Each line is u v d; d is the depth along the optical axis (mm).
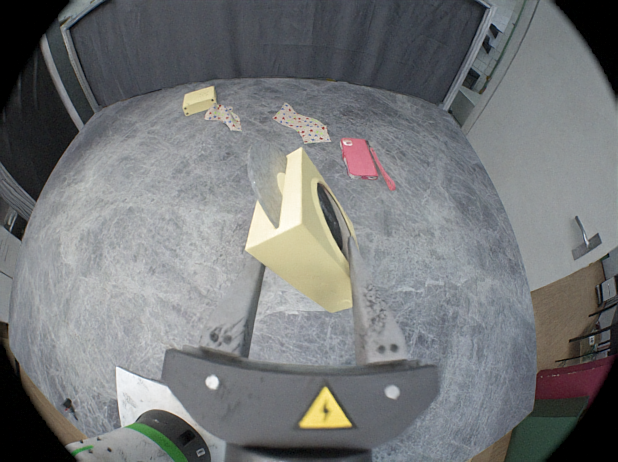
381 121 630
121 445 73
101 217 369
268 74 727
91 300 274
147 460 79
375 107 674
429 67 644
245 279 115
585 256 284
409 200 476
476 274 399
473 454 175
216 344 81
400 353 84
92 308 267
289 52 639
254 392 62
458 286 382
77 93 557
